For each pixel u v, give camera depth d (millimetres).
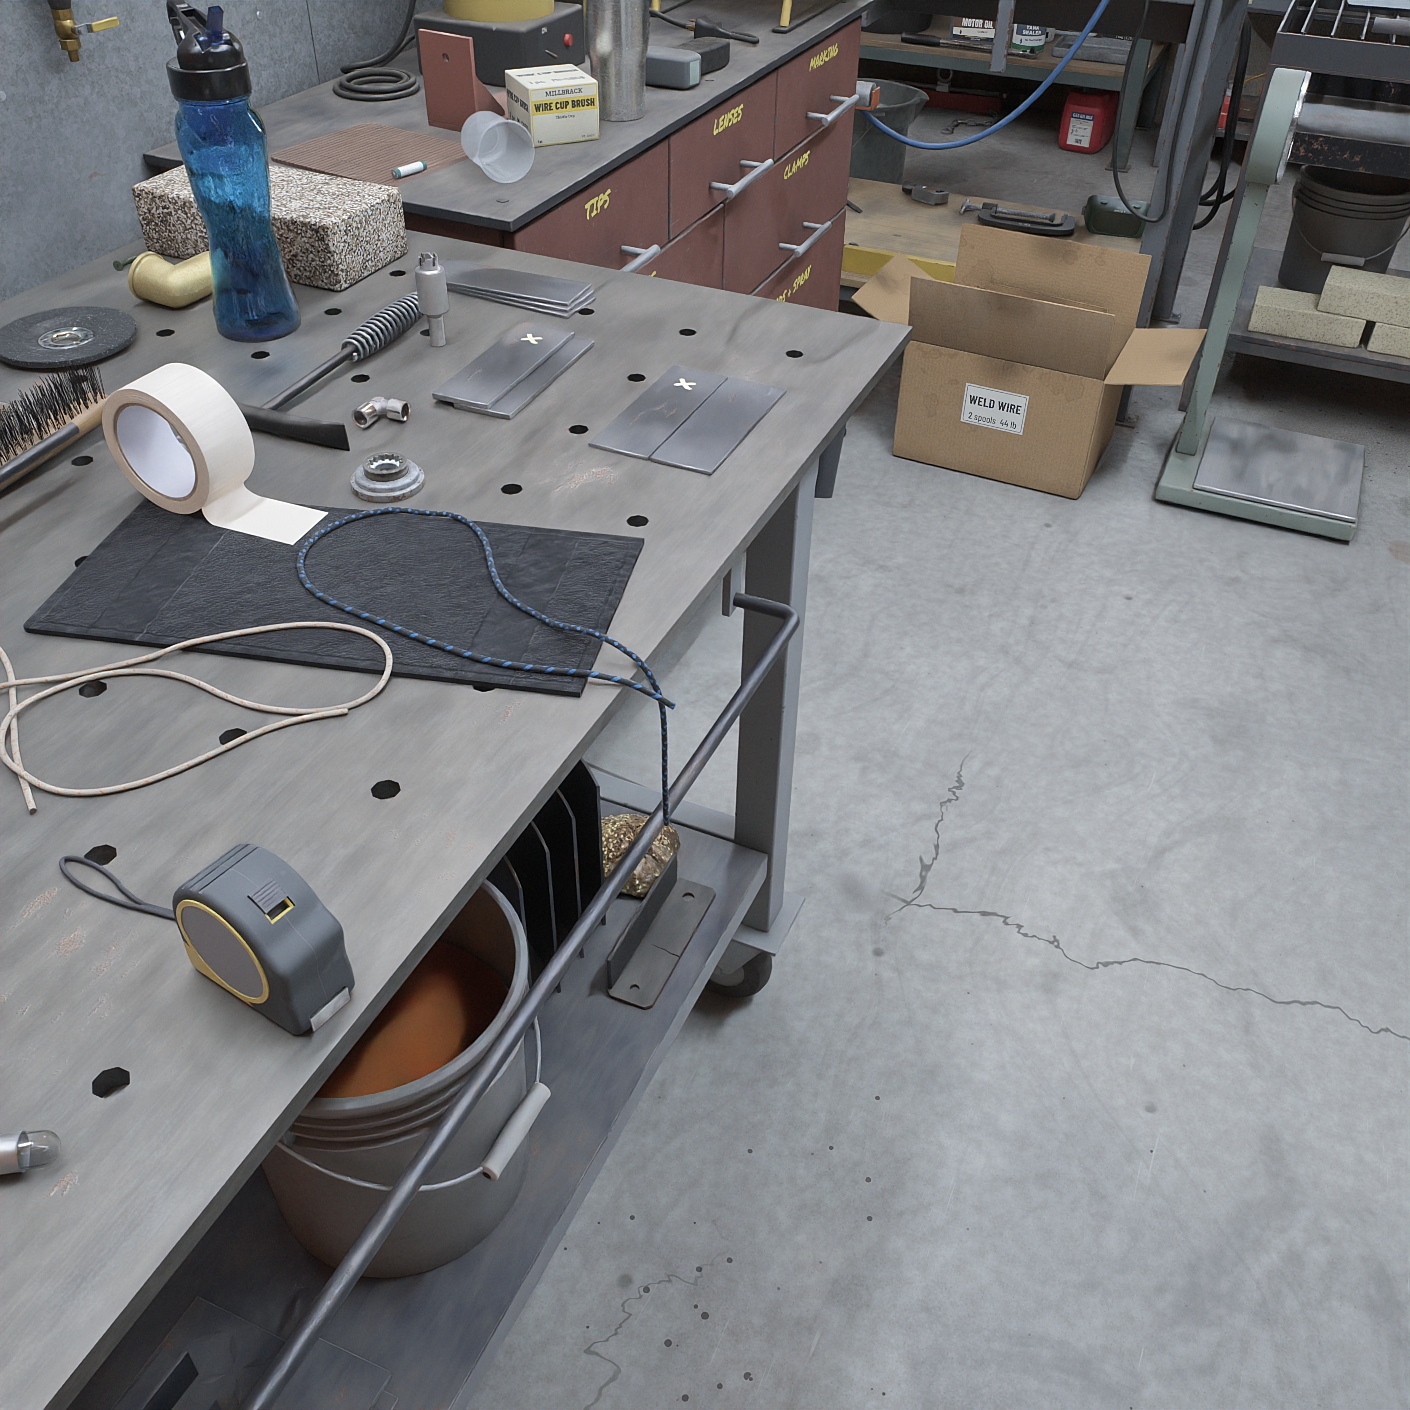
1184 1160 1563
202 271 1198
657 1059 1325
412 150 1552
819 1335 1395
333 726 755
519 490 972
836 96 2204
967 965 1784
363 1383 1047
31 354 1097
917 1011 1723
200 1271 1126
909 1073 1649
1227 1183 1541
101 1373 1060
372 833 690
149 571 866
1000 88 4970
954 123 4746
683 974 1383
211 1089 569
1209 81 3106
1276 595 2484
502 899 1098
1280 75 2331
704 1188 1523
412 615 834
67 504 936
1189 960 1798
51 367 1090
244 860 580
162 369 892
